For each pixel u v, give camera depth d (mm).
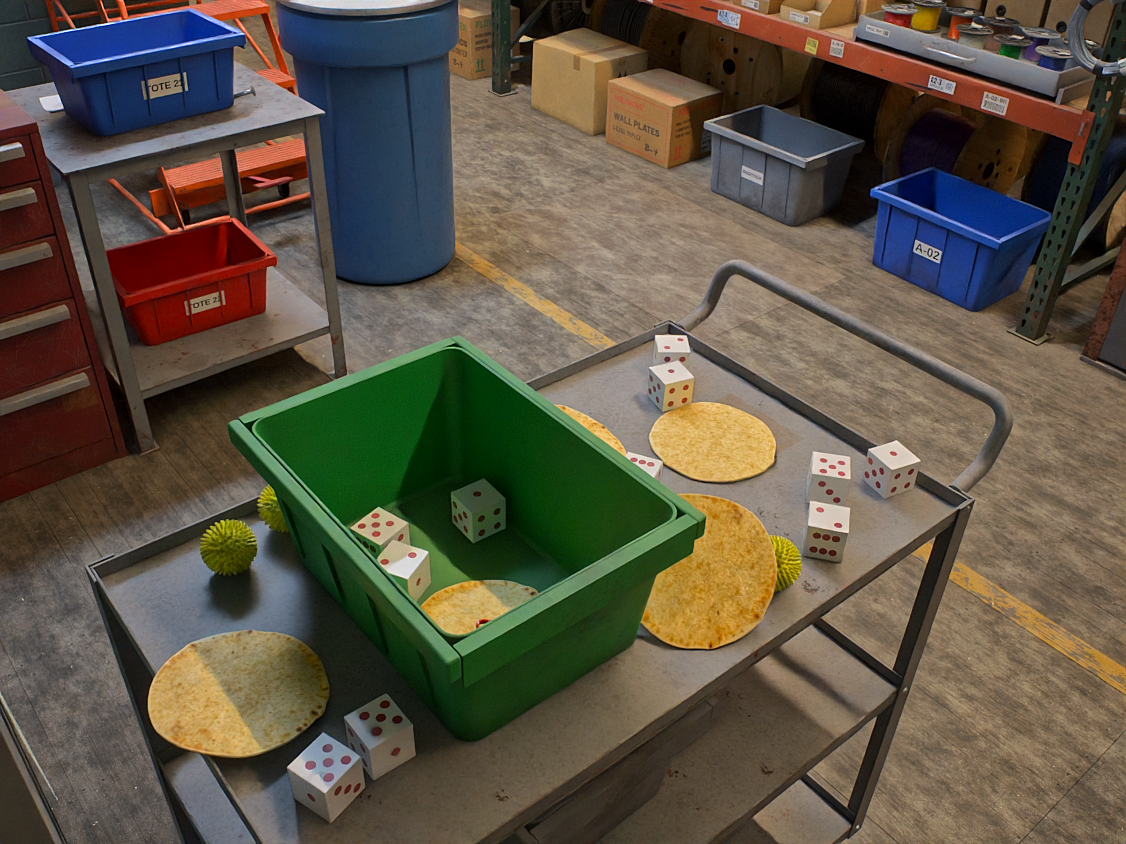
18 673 2296
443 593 1247
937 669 2373
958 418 3188
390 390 1312
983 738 2218
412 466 1384
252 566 1293
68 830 1987
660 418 1565
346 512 1342
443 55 3412
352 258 3712
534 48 5166
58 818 2008
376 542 1253
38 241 2494
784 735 1558
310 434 1260
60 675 2295
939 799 2094
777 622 1238
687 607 1214
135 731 2181
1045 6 3790
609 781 1256
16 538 2651
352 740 1056
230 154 3392
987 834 2030
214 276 3002
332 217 3643
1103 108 3241
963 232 3595
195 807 1433
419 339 3485
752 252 4068
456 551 1317
